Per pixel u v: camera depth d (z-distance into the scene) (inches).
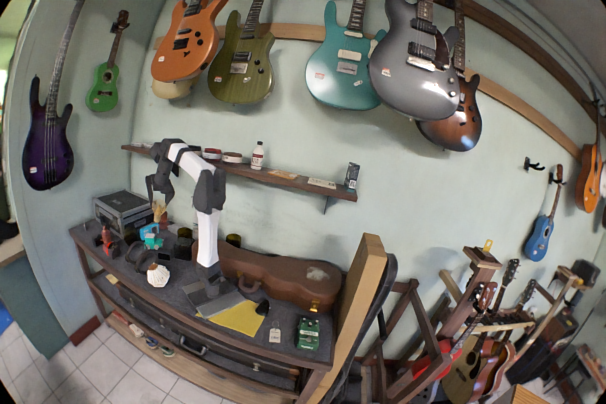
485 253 25.47
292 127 36.14
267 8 30.64
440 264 37.59
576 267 28.63
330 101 29.10
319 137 35.84
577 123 21.03
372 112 33.30
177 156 23.52
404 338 43.73
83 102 24.75
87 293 31.50
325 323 27.86
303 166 37.52
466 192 33.37
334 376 25.47
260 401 31.15
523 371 27.21
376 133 34.07
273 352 21.38
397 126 33.13
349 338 24.67
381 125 33.58
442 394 34.89
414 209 36.02
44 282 18.44
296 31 30.74
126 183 44.51
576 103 19.57
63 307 22.64
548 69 20.32
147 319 29.94
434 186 34.37
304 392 23.81
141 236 34.47
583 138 21.12
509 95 25.89
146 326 28.33
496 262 24.78
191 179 42.02
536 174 28.61
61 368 14.20
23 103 10.04
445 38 18.00
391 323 40.70
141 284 24.71
